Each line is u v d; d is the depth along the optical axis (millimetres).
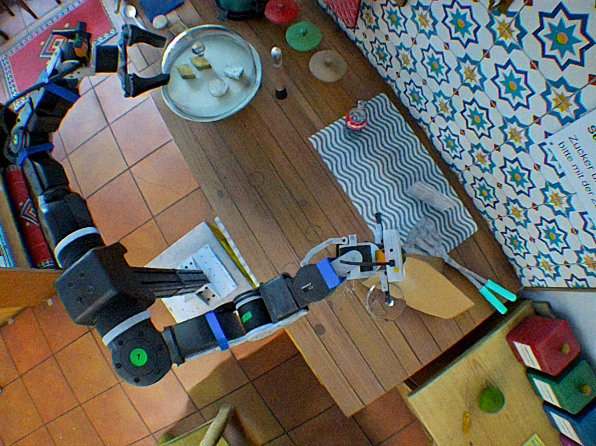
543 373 743
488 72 577
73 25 2039
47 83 531
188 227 1798
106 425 1615
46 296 1670
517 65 501
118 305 558
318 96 947
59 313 1719
